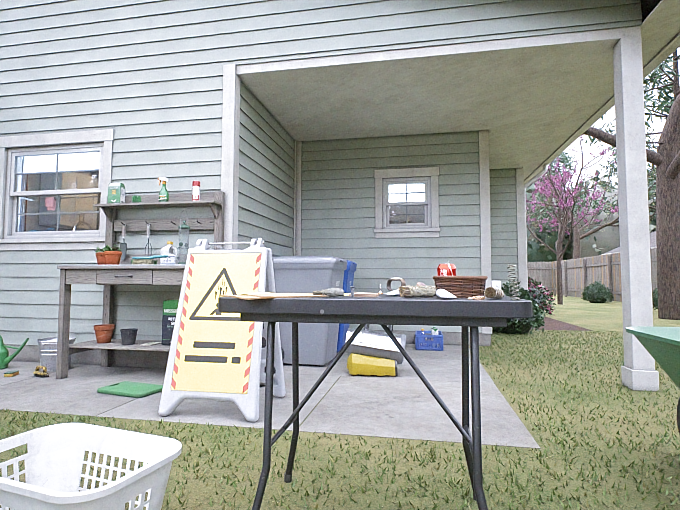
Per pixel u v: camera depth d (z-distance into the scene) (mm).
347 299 1204
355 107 4497
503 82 3918
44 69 4151
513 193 6903
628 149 3137
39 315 3988
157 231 3808
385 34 3527
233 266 2589
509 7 3349
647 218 3086
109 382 3200
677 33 3273
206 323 2512
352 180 5452
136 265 3205
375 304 1188
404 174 5311
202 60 3825
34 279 4030
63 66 4113
